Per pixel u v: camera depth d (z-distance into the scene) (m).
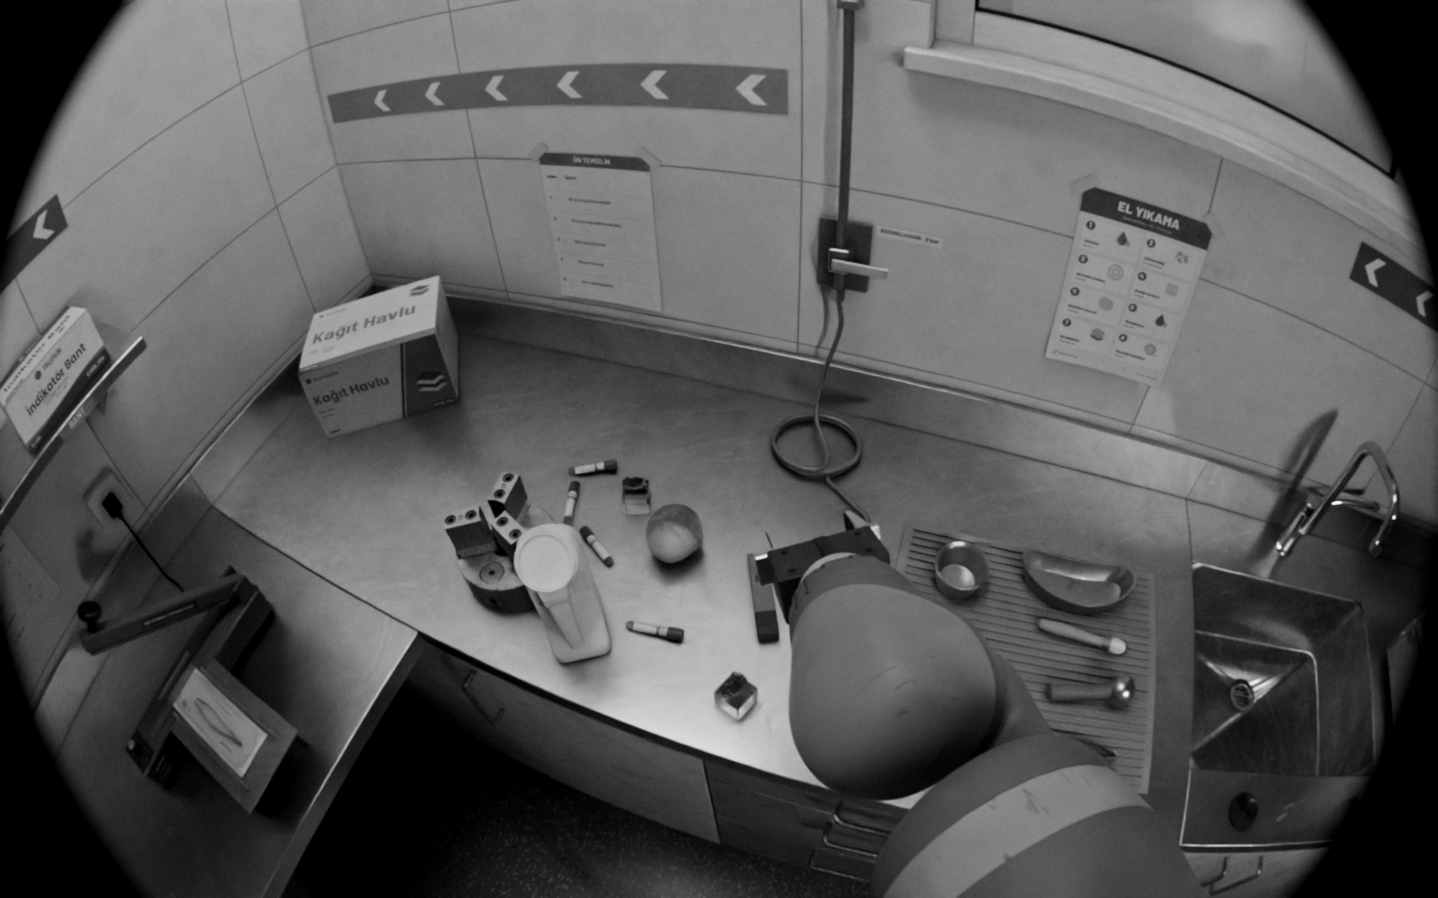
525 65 0.952
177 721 0.713
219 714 0.724
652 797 1.221
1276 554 0.904
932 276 0.975
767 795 0.928
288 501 1.117
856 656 0.366
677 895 1.374
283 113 1.044
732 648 0.902
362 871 1.357
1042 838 0.196
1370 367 0.674
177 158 0.835
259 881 0.608
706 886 1.390
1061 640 0.860
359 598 0.968
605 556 1.004
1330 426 0.783
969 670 0.360
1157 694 0.775
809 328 1.132
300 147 1.125
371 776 1.573
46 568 0.693
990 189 0.842
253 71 0.923
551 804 1.551
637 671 0.882
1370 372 0.678
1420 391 0.622
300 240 1.215
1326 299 0.666
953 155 0.830
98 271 0.738
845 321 1.095
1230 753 0.831
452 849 1.440
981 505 1.049
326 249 1.297
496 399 1.283
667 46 0.862
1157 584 0.906
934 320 1.027
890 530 1.027
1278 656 0.939
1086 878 0.172
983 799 0.230
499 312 1.362
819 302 1.088
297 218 1.187
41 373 0.514
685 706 0.844
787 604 0.556
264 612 0.916
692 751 0.813
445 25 0.930
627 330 1.267
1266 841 0.554
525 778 1.602
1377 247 0.555
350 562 1.017
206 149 0.894
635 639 0.918
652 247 1.130
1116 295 0.858
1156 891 0.161
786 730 0.813
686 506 0.997
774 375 1.212
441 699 1.453
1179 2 0.601
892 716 0.334
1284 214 0.633
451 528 0.889
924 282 0.988
